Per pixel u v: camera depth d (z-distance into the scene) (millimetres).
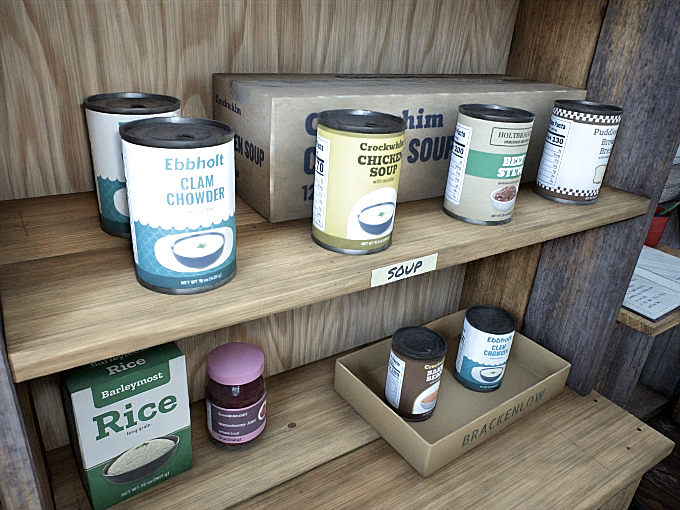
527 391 737
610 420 773
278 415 732
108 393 525
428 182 598
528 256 854
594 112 582
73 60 496
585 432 746
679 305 947
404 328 748
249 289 389
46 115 502
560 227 578
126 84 530
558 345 837
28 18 465
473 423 673
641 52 653
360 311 863
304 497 614
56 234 451
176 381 573
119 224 449
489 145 511
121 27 508
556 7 735
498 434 730
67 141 521
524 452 703
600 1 683
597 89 708
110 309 352
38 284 374
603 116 584
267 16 582
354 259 449
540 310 854
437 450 642
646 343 1717
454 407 769
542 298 846
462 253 499
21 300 353
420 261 468
